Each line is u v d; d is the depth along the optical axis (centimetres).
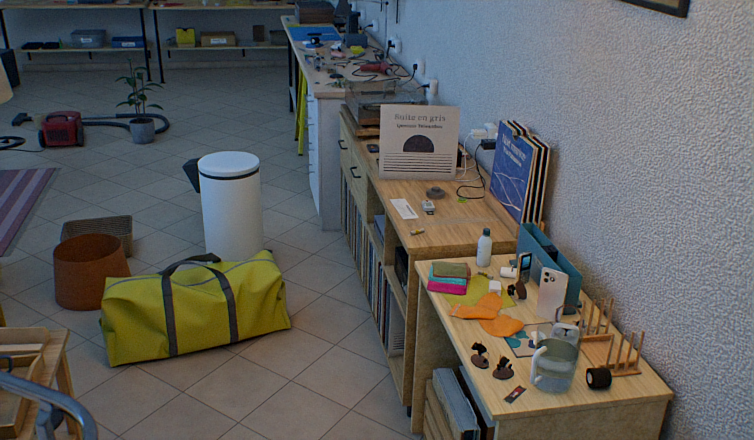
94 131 569.2
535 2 238.1
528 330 193.4
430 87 361.4
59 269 324.1
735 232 147.6
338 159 394.8
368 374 290.8
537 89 241.0
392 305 271.7
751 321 144.5
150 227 411.1
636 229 185.1
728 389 153.0
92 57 752.1
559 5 220.7
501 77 273.2
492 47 280.8
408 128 273.2
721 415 155.8
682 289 167.0
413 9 400.6
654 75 172.7
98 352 299.8
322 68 423.9
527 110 250.5
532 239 217.7
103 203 440.6
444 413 231.8
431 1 363.1
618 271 195.6
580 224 216.1
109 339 285.1
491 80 284.3
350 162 344.8
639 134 180.9
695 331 163.1
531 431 166.9
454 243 232.5
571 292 198.1
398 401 275.8
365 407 272.1
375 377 289.1
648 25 173.9
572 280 196.3
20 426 180.0
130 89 689.8
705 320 159.3
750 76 140.4
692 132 159.6
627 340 193.2
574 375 176.1
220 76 746.8
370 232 303.1
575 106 214.5
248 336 306.5
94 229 387.2
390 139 275.3
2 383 100.9
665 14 166.7
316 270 369.4
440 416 231.8
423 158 278.7
